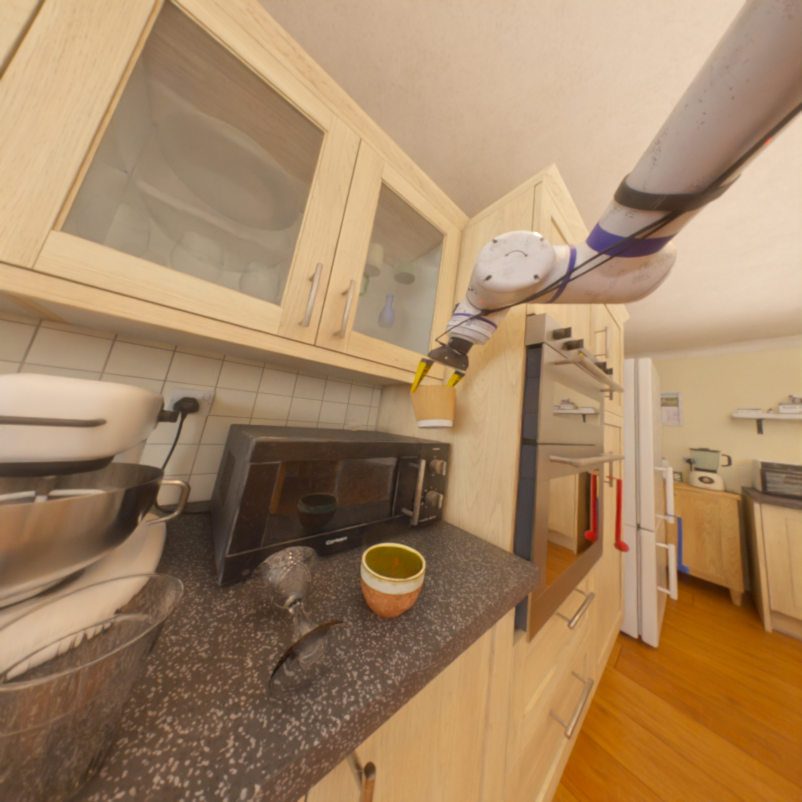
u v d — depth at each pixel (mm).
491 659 418
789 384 1699
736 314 1478
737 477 1773
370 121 567
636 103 596
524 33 506
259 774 165
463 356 528
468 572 415
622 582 1121
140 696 202
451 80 584
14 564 215
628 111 611
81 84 307
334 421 855
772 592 1290
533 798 505
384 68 574
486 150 725
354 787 244
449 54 544
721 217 869
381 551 369
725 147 192
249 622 281
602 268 310
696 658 1075
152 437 565
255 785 160
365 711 210
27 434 235
